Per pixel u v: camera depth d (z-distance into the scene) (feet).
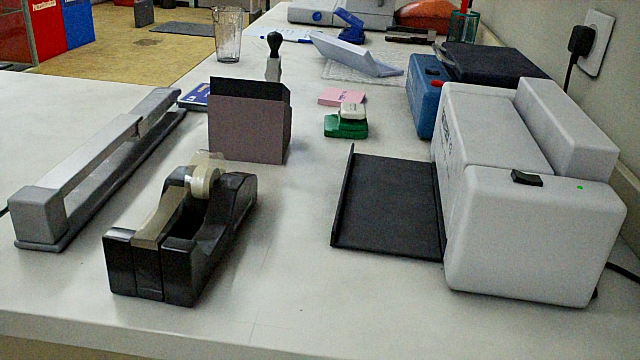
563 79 2.760
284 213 1.851
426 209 1.904
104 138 1.894
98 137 1.898
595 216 1.321
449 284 1.497
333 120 2.631
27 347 1.417
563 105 1.718
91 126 2.423
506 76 2.446
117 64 13.262
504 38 4.070
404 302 1.464
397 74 3.600
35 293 1.378
